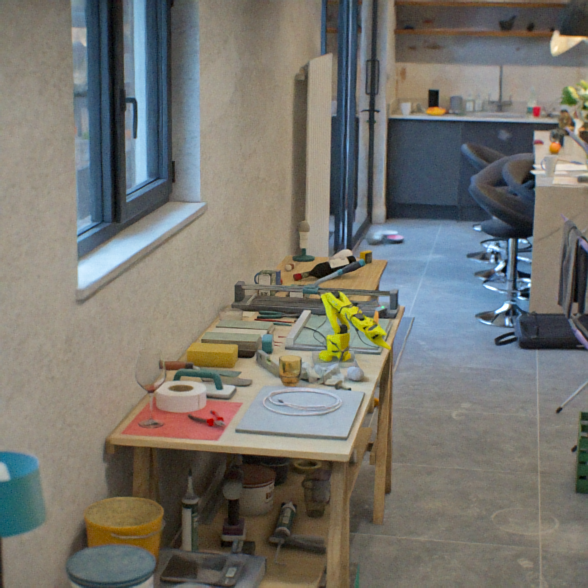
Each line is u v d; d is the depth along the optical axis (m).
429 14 12.005
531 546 5.127
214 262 5.287
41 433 3.423
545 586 4.793
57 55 3.393
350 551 5.065
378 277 6.175
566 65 11.898
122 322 4.082
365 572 4.889
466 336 8.088
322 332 4.979
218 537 4.443
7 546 3.229
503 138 11.551
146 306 4.340
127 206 4.396
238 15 5.485
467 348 7.829
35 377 3.358
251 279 6.048
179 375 4.309
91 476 3.857
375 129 11.547
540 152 9.335
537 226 7.932
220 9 5.159
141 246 4.189
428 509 5.470
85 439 3.784
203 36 4.912
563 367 7.472
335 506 3.965
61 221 3.489
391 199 11.845
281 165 6.653
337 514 3.965
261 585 4.099
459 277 9.658
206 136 5.041
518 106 12.035
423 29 11.961
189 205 4.931
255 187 6.028
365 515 5.403
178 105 4.921
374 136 11.562
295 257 6.509
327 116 7.471
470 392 7.006
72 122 3.533
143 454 4.058
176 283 4.710
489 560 5.001
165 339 4.600
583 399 6.912
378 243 10.839
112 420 4.033
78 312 3.664
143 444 3.892
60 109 3.436
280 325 5.159
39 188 3.316
